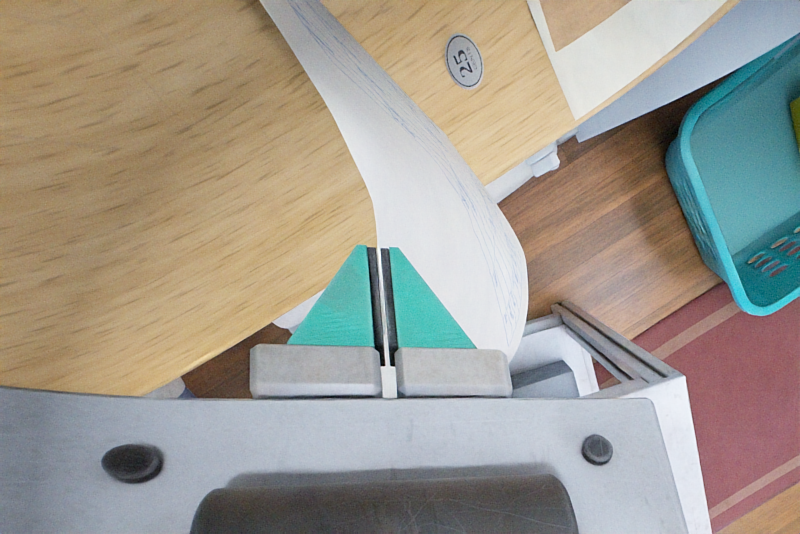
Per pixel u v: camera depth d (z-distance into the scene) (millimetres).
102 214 406
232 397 1273
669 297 1409
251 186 411
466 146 429
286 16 171
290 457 103
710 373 1515
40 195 401
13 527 89
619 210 1300
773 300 1206
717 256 1151
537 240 1286
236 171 407
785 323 1506
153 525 93
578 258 1322
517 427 117
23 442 94
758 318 1481
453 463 110
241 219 417
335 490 92
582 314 1168
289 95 399
